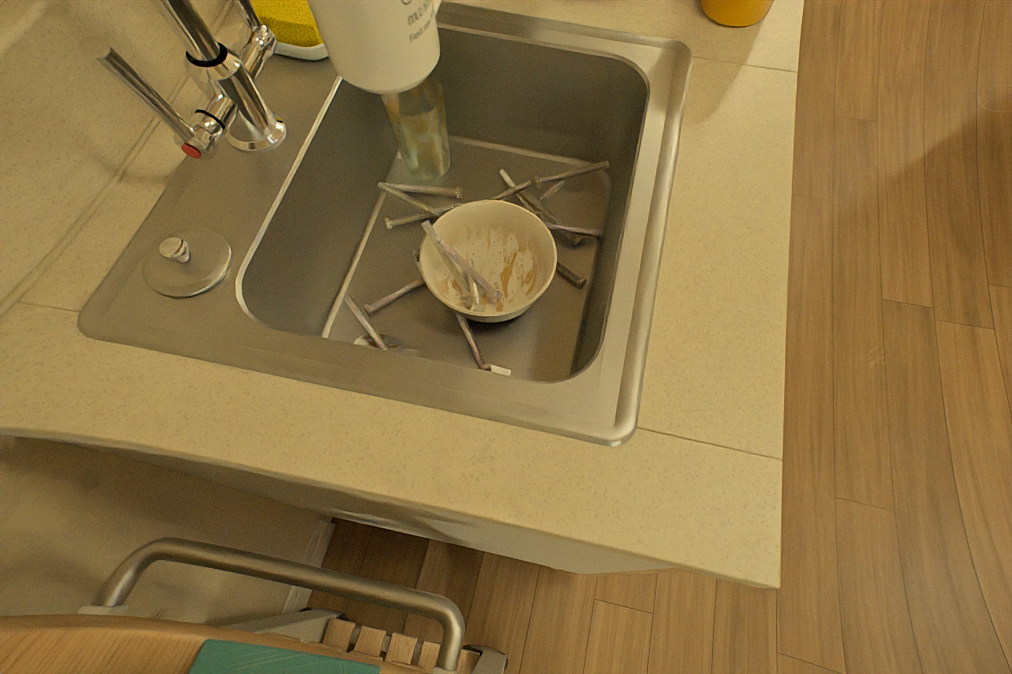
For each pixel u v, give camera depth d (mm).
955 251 1571
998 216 1619
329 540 1220
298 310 562
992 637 1192
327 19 288
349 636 992
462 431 419
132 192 504
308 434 416
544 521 393
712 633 1165
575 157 720
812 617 1183
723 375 443
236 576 894
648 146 538
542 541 499
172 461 545
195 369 436
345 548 1218
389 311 627
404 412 424
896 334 1462
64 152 471
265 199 502
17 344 443
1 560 538
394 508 521
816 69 1862
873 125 1762
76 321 451
